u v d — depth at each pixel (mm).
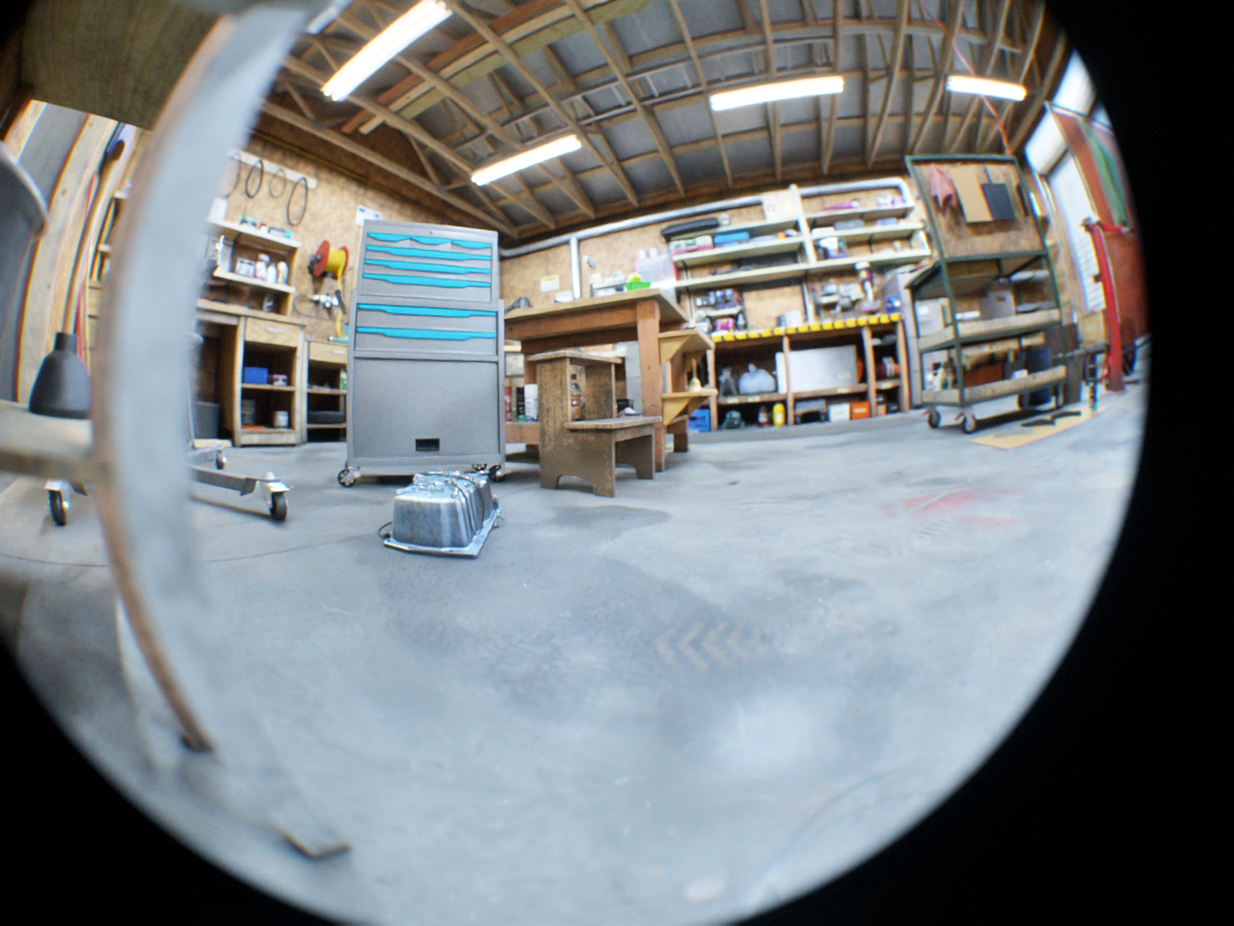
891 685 142
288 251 2806
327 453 2133
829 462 1228
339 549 674
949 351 2385
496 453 1514
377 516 950
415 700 265
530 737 221
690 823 91
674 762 166
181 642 66
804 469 1205
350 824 80
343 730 194
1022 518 219
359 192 3570
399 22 1763
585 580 588
